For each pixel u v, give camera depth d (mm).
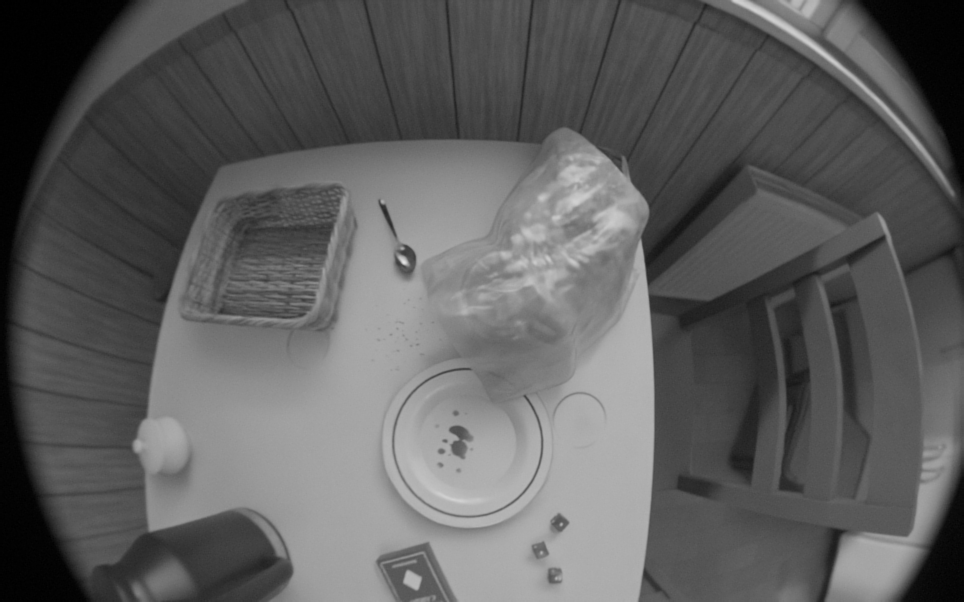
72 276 306
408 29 341
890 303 204
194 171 567
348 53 369
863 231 234
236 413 346
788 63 264
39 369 213
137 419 510
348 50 364
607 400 365
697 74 359
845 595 584
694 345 1138
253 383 358
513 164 452
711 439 1041
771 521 936
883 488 169
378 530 319
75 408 310
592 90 440
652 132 506
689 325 647
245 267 393
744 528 936
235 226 390
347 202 342
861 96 220
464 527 324
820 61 216
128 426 475
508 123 533
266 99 425
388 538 317
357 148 460
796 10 206
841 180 442
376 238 414
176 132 427
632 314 393
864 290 247
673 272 865
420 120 528
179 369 357
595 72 403
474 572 309
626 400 365
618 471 343
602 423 358
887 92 203
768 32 222
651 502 983
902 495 137
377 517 323
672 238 861
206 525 222
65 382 288
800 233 554
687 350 665
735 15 222
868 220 224
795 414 780
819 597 767
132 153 409
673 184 638
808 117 343
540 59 393
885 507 154
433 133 562
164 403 341
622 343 383
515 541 320
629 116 480
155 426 269
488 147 460
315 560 302
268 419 347
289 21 287
